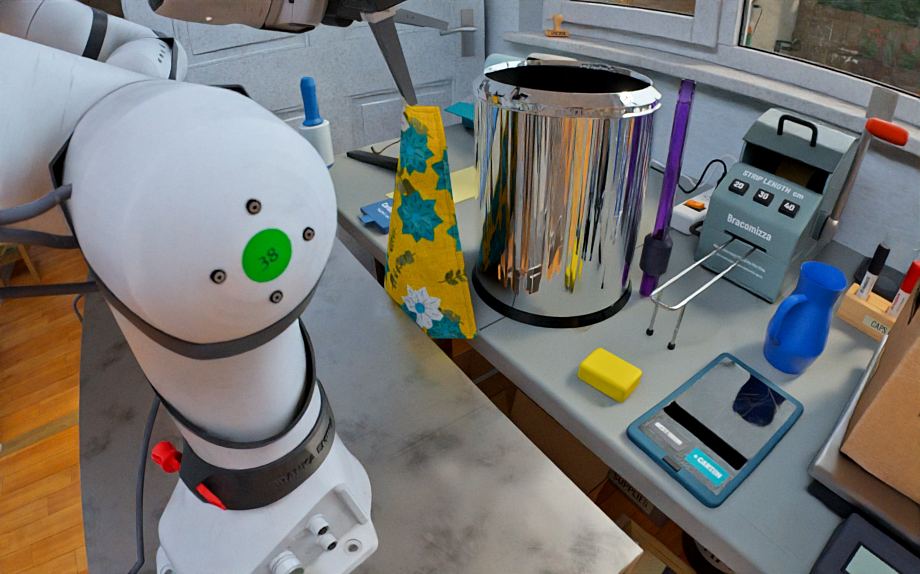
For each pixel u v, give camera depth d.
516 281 0.616
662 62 0.980
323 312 0.663
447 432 0.493
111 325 0.639
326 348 0.603
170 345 0.181
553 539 0.389
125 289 0.150
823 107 0.730
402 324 0.640
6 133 0.159
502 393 1.139
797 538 0.360
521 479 0.443
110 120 0.162
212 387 0.246
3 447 1.224
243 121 0.157
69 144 0.184
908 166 0.659
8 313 1.863
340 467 0.365
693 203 0.831
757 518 0.385
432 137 0.540
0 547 0.934
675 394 0.511
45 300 1.954
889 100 0.629
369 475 0.449
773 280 0.630
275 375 0.277
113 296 0.167
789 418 0.467
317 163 0.185
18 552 0.937
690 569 0.810
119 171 0.142
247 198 0.153
